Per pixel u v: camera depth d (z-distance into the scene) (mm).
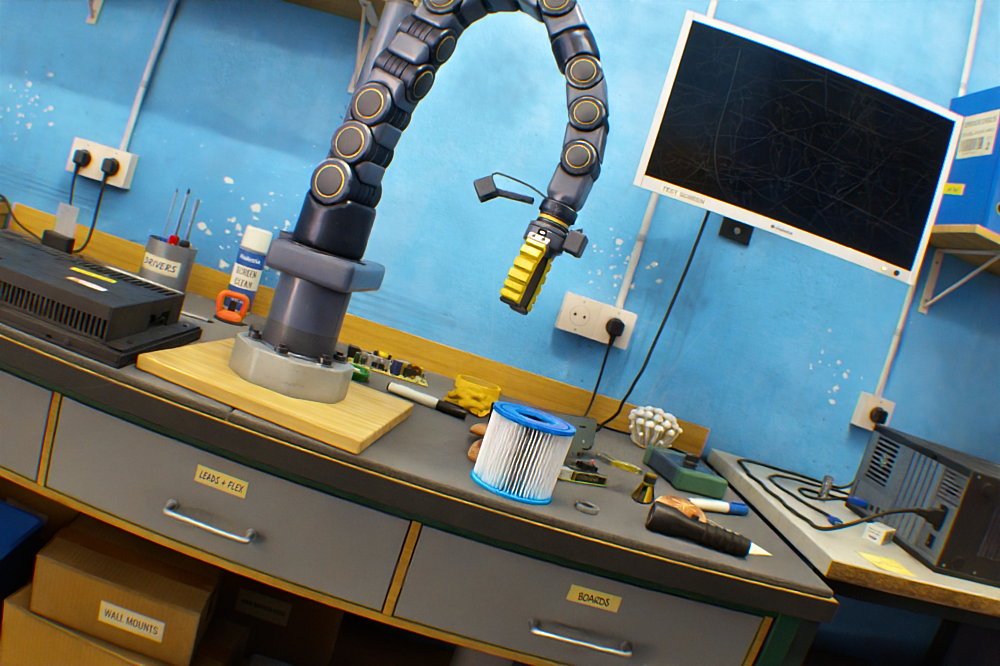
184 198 1744
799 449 1806
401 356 1752
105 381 969
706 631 1055
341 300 1121
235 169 1740
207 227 1750
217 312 1601
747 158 1336
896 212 1307
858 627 1850
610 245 1763
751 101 1321
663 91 1339
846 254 1330
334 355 1167
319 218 1090
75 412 1021
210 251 1755
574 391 1762
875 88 1283
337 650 1637
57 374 968
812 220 1333
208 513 1034
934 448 1371
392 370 1559
